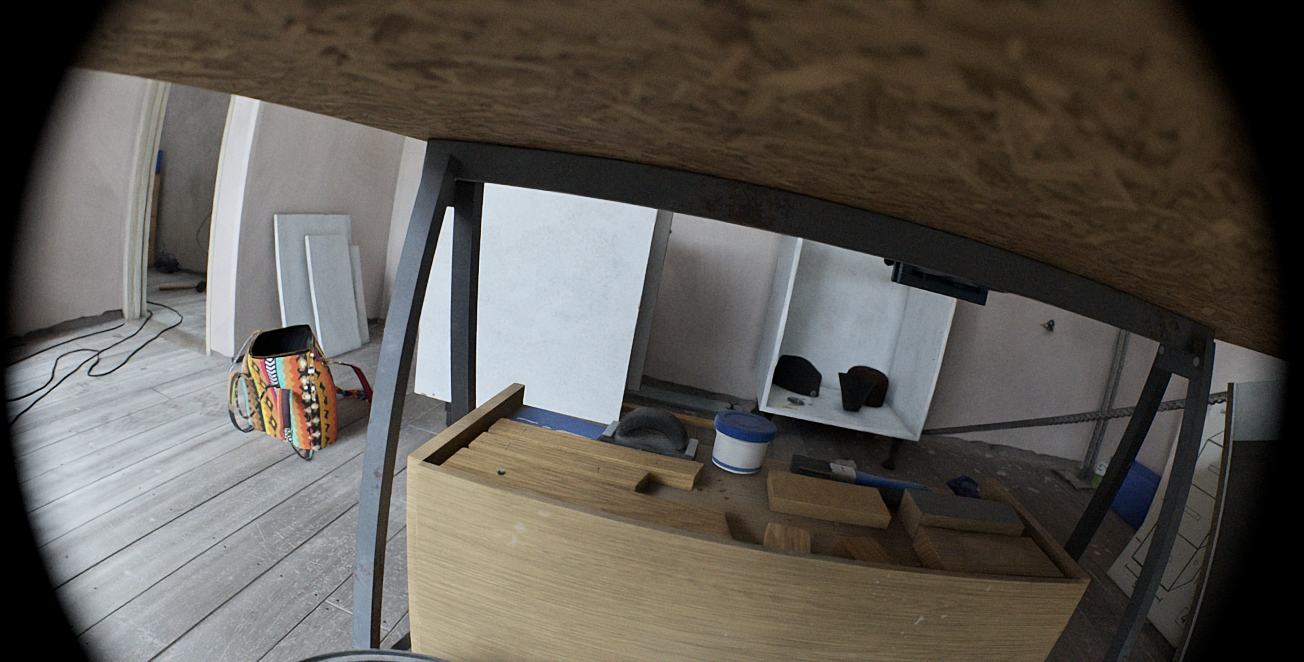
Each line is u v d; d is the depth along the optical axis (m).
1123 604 1.047
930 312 1.948
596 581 0.508
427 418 1.682
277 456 1.201
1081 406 2.253
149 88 1.550
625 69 0.206
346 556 0.930
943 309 1.822
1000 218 0.333
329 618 0.753
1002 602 0.456
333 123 1.933
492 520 0.511
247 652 0.604
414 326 0.560
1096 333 2.182
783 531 0.542
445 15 0.156
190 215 2.789
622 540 0.495
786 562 0.478
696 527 0.526
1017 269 0.505
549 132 0.423
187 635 0.572
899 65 0.134
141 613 0.555
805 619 0.486
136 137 1.602
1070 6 0.068
